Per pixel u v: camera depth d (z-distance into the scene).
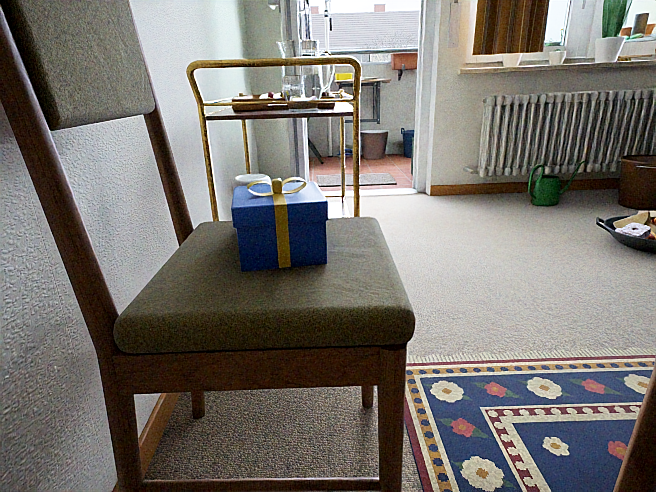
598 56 2.658
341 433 0.980
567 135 2.694
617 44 2.589
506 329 1.359
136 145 0.939
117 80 0.649
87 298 0.534
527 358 1.215
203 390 0.576
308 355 0.559
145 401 0.937
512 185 2.894
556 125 2.630
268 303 0.558
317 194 0.674
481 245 2.033
